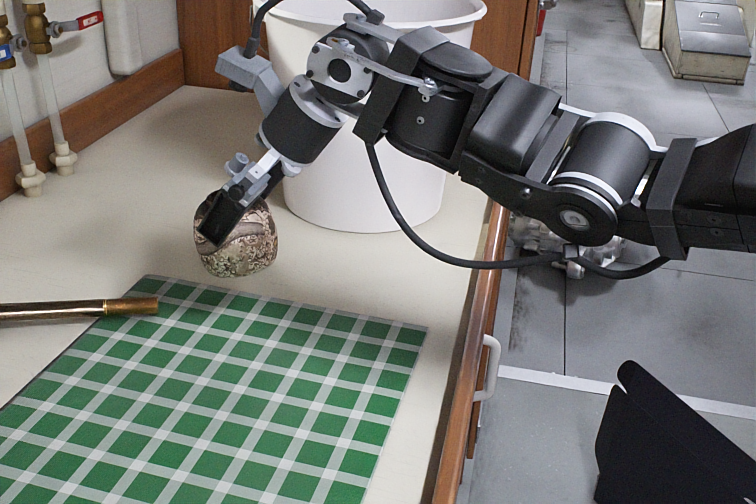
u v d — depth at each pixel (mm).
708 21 5176
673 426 1509
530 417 2005
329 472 587
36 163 1031
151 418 632
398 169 901
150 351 711
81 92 1135
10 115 986
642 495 1608
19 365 688
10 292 792
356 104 630
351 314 778
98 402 646
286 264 868
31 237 897
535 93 556
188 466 586
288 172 639
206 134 1218
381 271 864
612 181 526
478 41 1297
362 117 600
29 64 1009
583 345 2302
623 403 1628
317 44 583
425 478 590
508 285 2591
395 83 570
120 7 1141
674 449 1510
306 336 743
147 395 657
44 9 958
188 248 891
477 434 1704
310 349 725
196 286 812
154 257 869
